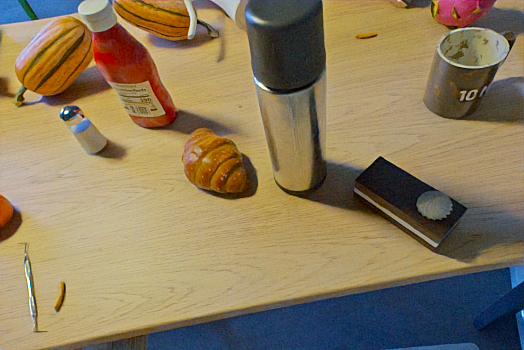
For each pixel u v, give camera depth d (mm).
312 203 511
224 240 499
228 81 677
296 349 1096
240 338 1136
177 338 1163
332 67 657
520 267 1004
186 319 450
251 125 609
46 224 557
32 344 460
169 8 697
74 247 528
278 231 495
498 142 522
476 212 470
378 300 1139
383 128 565
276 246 483
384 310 1121
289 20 307
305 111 384
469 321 1074
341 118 589
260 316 1162
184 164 536
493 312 941
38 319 477
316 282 450
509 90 570
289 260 470
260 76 359
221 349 1126
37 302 490
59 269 512
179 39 750
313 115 395
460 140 533
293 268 463
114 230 534
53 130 669
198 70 706
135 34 802
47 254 528
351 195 509
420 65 627
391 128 563
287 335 1121
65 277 503
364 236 474
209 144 527
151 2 693
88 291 487
